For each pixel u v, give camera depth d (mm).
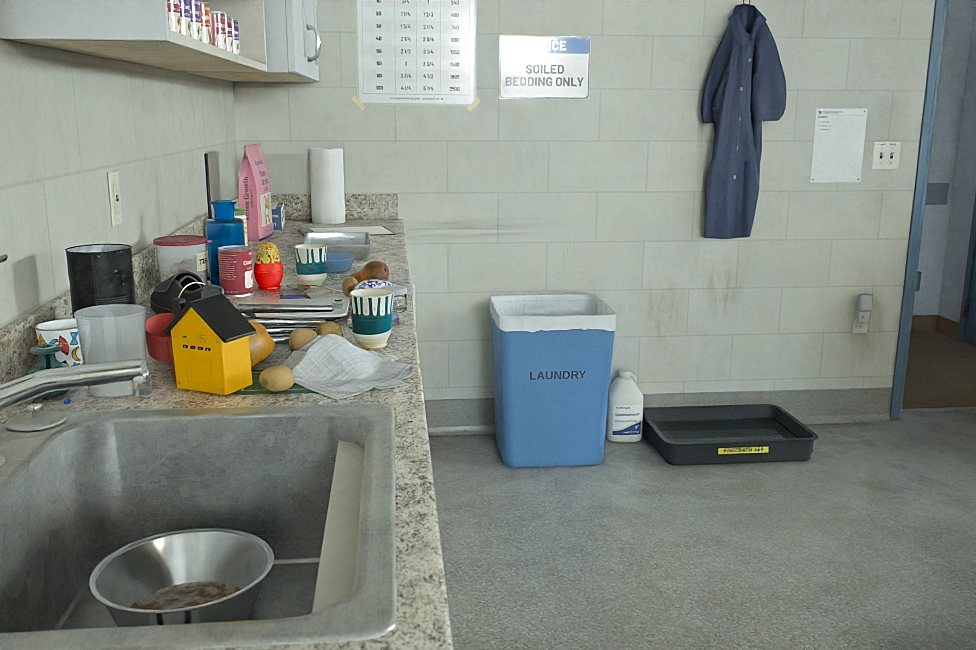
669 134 3704
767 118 3666
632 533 2983
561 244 3764
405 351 1648
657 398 3958
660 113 3681
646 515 3117
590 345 3419
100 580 1159
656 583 2668
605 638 2389
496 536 2959
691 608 2534
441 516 3103
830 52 3692
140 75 2202
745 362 3964
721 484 3378
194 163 2787
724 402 3993
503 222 3718
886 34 3698
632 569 2749
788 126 3745
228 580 1265
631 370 3920
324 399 1373
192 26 1942
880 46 3707
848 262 3906
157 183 2342
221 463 1304
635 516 3109
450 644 747
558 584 2660
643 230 3785
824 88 3724
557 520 3076
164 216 2407
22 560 1084
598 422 3507
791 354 3977
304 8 2960
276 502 1322
